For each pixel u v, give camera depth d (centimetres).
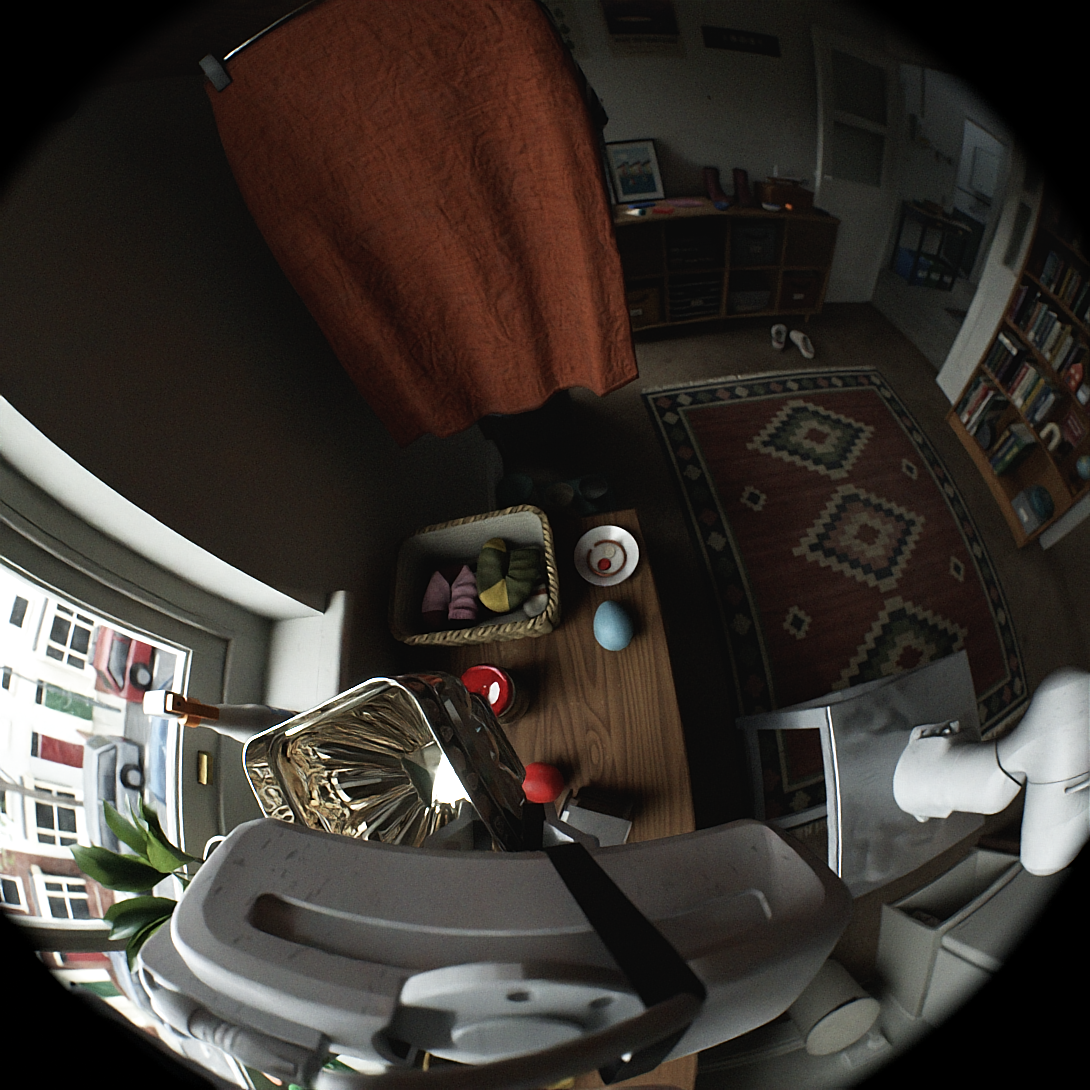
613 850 9.9
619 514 66.5
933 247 149.5
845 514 122.3
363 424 69.4
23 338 8.7
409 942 5.7
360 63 13.4
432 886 7.9
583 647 57.4
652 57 72.2
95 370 17.7
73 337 14.3
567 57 15.8
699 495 145.6
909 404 132.7
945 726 34.4
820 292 155.4
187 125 16.2
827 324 174.0
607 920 6.0
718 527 137.2
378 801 20.0
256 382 41.5
